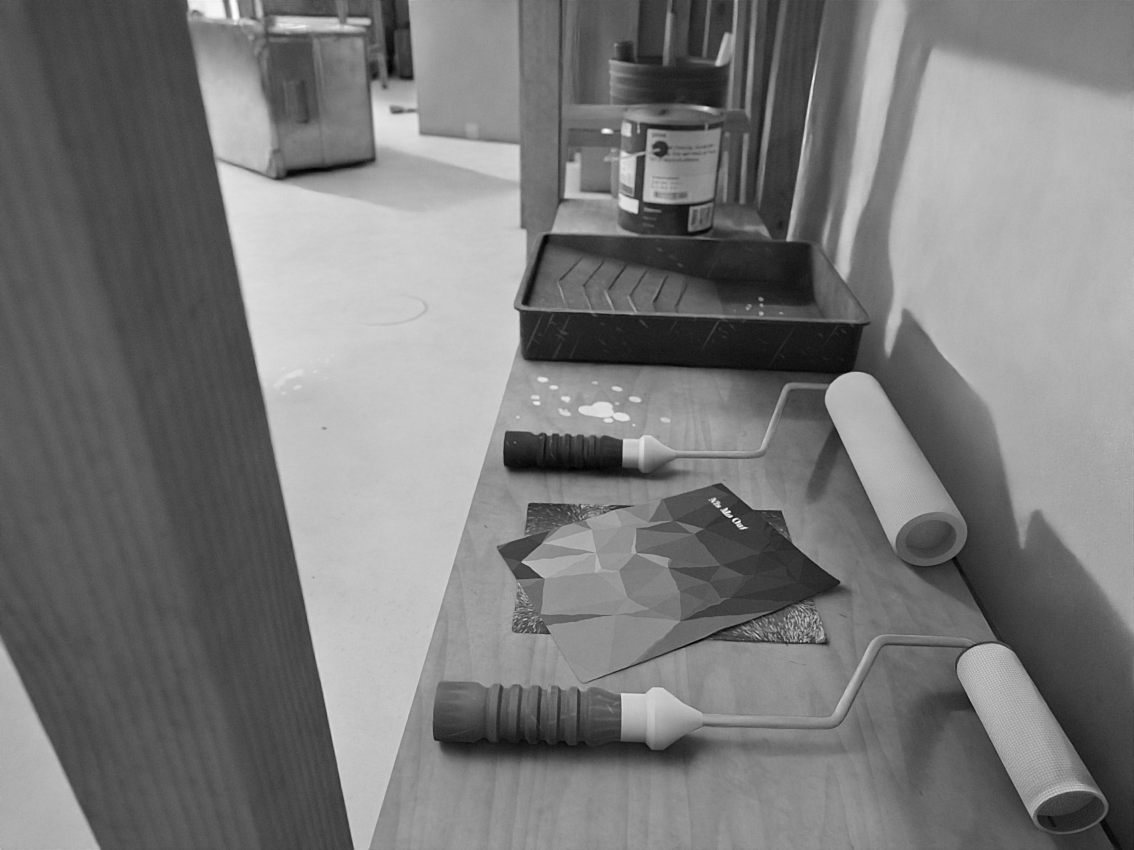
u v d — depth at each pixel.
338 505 0.909
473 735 0.429
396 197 2.170
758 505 0.650
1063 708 0.640
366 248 1.762
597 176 2.236
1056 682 0.652
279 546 0.269
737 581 0.565
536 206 1.508
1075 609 0.630
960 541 0.570
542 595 0.549
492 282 1.581
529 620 0.528
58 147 0.155
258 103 2.231
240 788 0.254
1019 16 0.765
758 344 0.857
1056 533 0.662
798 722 0.437
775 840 0.397
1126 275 0.587
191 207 0.203
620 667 0.493
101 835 0.273
